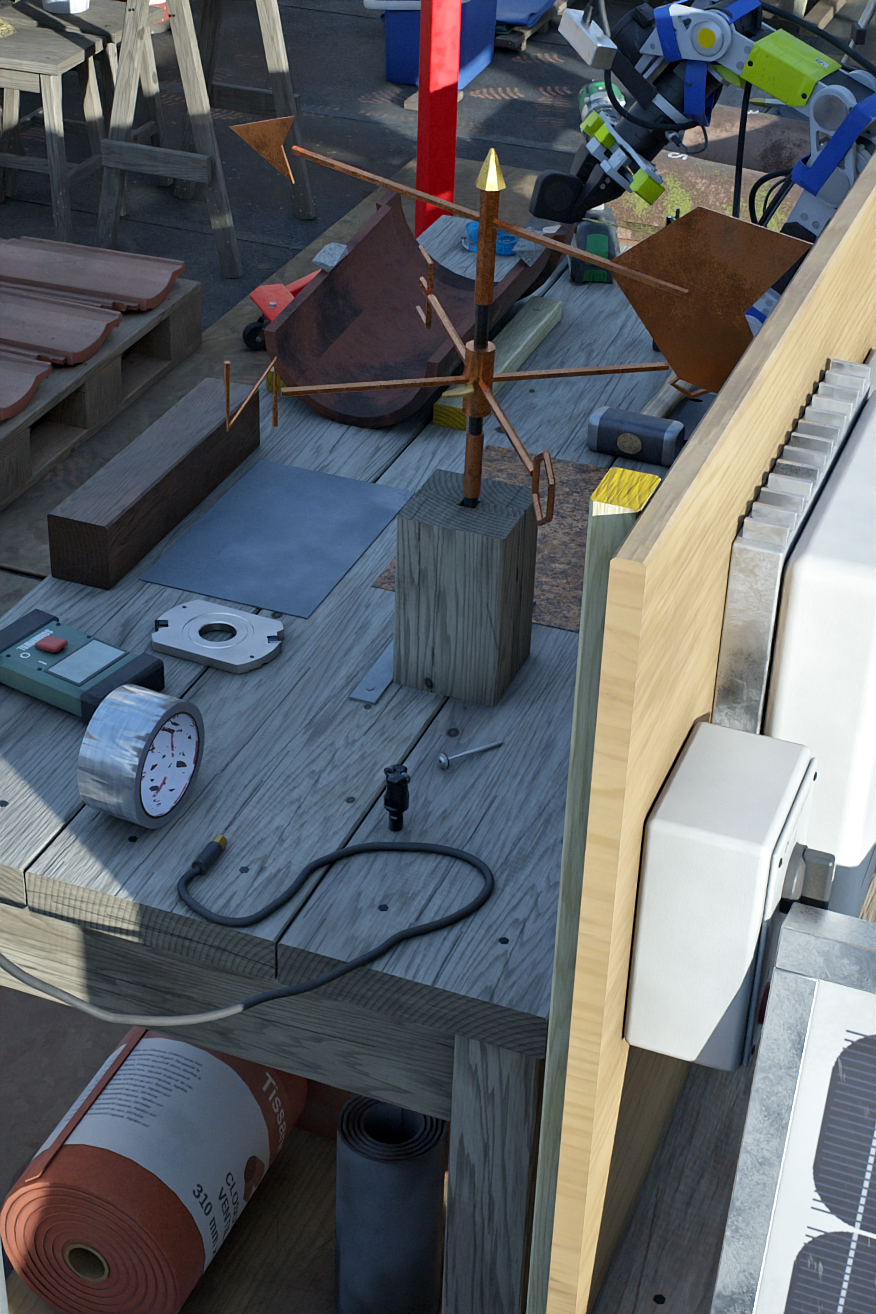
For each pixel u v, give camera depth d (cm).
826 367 141.7
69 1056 271.2
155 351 446.9
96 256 449.9
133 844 171.2
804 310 128.2
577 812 115.7
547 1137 128.5
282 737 184.7
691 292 161.1
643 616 102.5
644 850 114.8
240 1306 211.4
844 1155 116.1
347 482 225.2
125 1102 207.0
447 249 283.1
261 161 562.9
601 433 231.6
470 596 184.9
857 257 144.3
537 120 599.3
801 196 219.9
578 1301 127.9
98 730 168.2
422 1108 172.7
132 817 169.2
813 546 121.3
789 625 122.2
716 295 159.6
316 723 186.7
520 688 192.6
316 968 161.3
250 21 674.1
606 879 110.8
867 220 145.1
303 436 234.5
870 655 121.1
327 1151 229.6
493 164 169.0
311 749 183.3
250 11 683.8
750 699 126.0
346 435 235.0
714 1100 149.9
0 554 379.6
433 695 191.1
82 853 170.0
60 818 173.8
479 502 186.8
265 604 203.4
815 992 113.9
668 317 163.5
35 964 181.5
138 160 483.9
